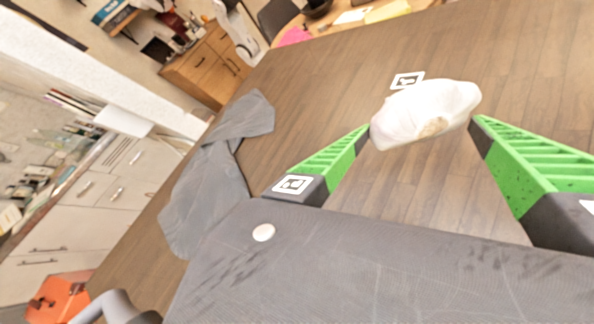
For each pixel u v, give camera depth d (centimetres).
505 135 7.9
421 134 11.5
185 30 157.6
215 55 158.3
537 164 5.6
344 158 9.9
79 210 108.0
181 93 176.3
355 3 78.5
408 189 23.6
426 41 34.2
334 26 79.7
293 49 55.6
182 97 178.2
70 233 108.2
